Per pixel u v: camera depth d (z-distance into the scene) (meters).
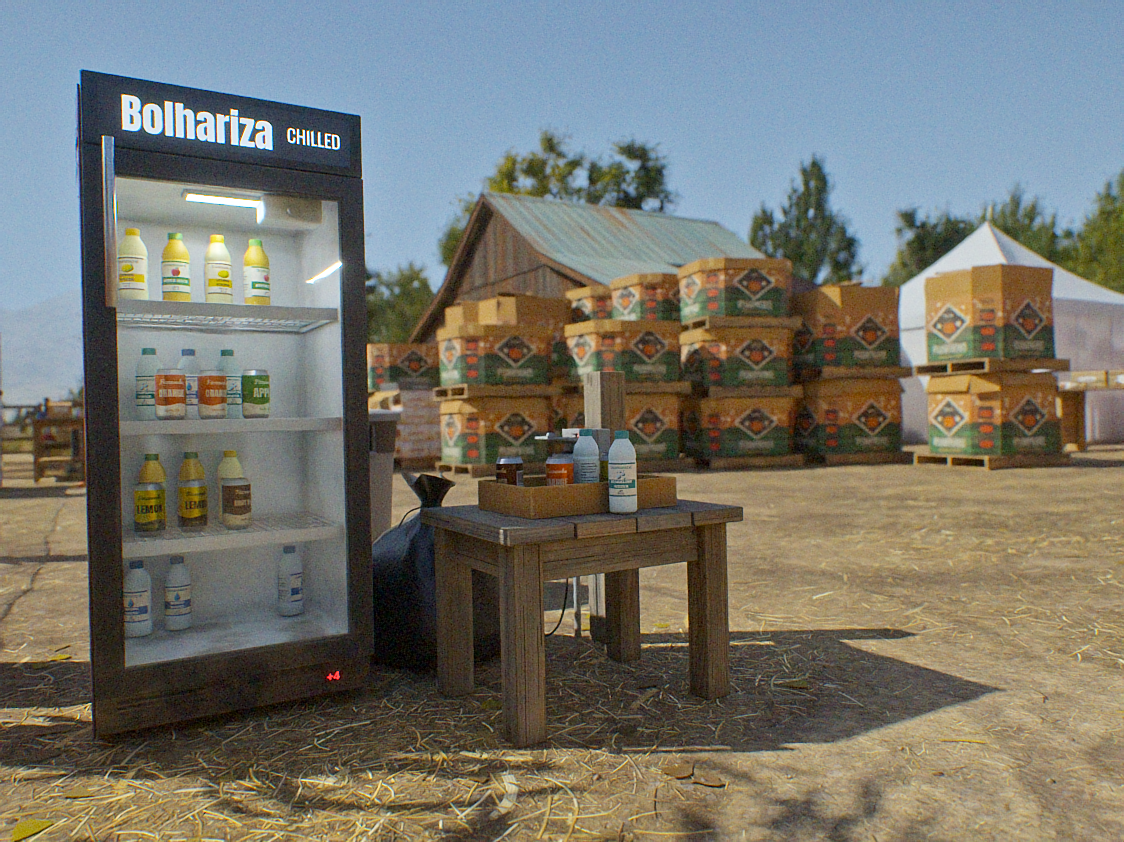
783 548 4.038
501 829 1.350
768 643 2.395
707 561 1.932
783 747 1.653
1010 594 2.946
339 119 1.945
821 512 5.406
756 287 9.802
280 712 1.917
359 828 1.364
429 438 11.292
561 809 1.414
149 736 1.788
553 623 2.682
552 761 1.611
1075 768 1.528
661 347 9.454
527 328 9.565
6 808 1.465
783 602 2.902
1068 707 1.836
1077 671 2.081
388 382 12.138
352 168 1.960
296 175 1.890
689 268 10.084
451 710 1.905
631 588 2.260
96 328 1.686
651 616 2.745
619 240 16.542
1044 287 8.958
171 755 1.677
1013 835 1.295
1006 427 8.742
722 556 1.955
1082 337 13.759
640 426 9.323
